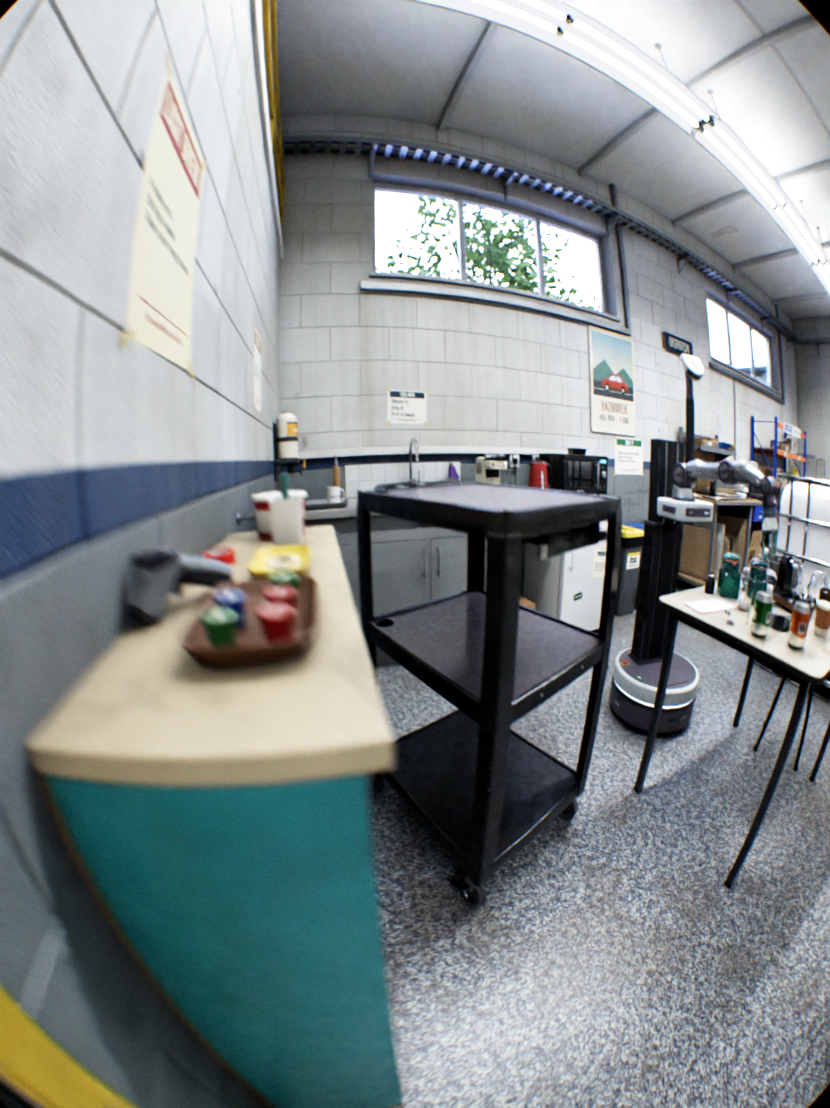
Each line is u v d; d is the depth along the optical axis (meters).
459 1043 0.617
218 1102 0.236
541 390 3.017
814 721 1.331
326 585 0.556
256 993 0.271
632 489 3.426
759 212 2.149
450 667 1.060
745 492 3.610
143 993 0.225
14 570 0.198
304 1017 0.294
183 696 0.278
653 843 1.097
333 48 1.515
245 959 0.258
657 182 2.503
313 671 0.327
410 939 0.923
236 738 0.237
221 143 0.646
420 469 2.887
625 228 2.934
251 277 1.287
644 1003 0.589
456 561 2.483
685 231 3.113
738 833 0.981
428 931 0.947
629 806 1.297
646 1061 0.434
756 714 1.583
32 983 0.097
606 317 3.035
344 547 2.297
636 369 3.219
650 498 1.767
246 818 0.231
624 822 1.229
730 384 3.628
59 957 0.137
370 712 0.272
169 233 0.466
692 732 1.616
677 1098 0.298
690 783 1.311
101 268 0.293
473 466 2.992
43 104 0.104
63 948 0.147
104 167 0.238
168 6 0.197
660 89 1.153
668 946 0.718
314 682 0.310
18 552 0.204
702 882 0.870
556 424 3.103
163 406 0.537
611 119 1.928
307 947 0.269
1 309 0.150
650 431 3.376
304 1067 0.327
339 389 2.652
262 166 1.254
